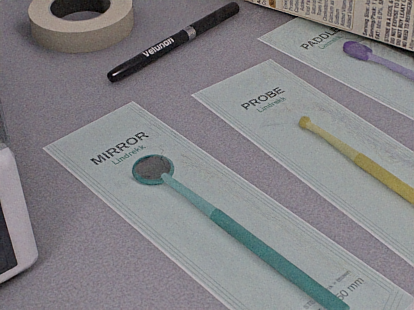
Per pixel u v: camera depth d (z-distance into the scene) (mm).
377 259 388
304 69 531
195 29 559
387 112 489
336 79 519
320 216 414
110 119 485
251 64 536
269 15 592
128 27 566
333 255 389
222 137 470
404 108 491
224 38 565
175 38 547
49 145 464
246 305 365
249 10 599
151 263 388
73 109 495
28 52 552
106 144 464
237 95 504
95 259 390
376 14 534
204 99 501
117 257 391
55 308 365
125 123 481
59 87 516
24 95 509
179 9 601
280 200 424
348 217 413
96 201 425
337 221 411
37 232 406
